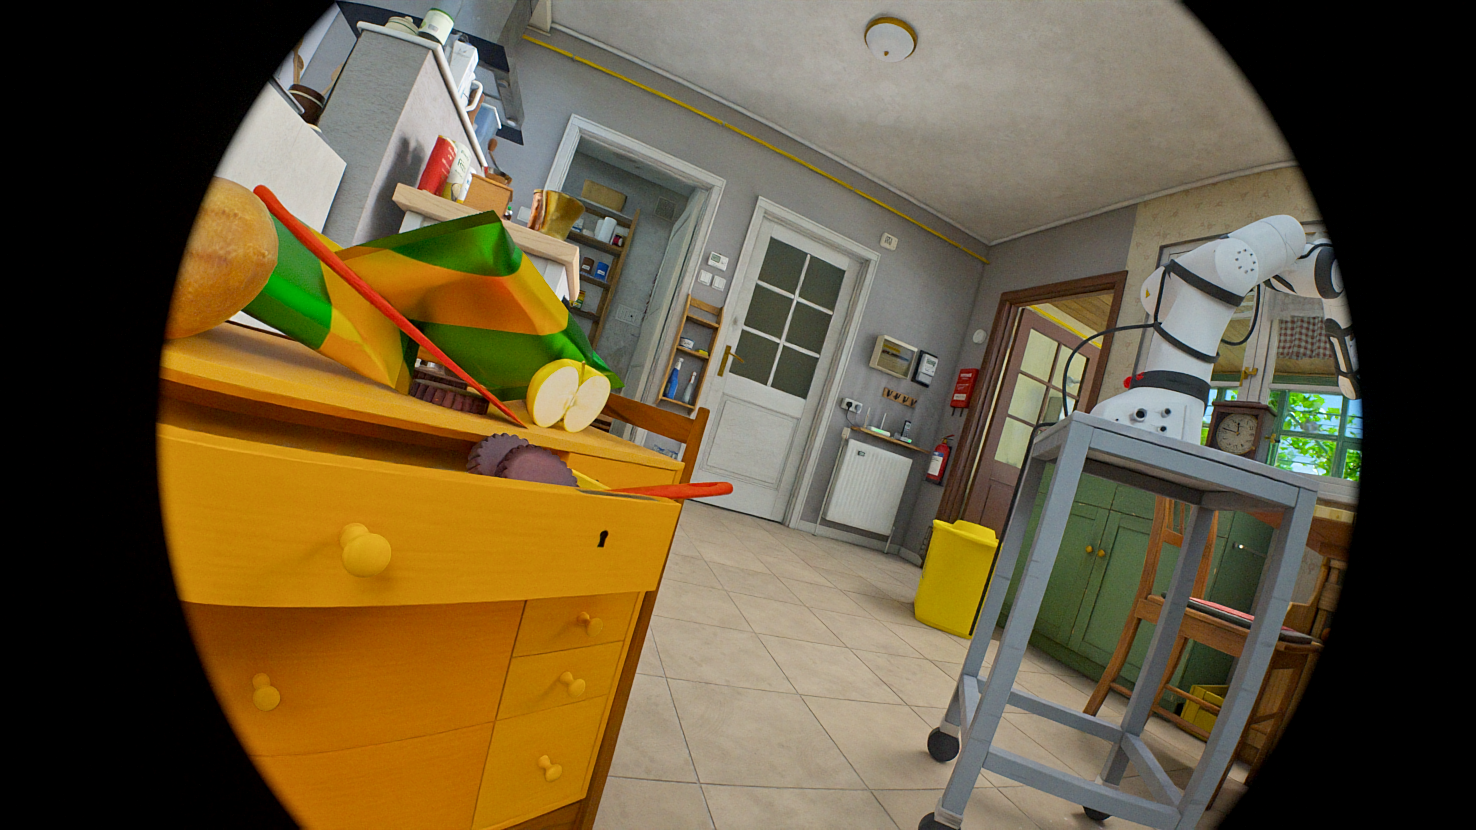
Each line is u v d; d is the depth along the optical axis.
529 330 0.431
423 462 0.406
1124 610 1.990
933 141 3.068
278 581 0.173
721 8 2.482
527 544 0.259
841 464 3.741
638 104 3.135
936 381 4.040
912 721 1.244
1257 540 1.793
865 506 3.821
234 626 0.255
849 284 3.804
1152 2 1.603
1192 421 0.801
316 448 0.336
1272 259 0.813
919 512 3.994
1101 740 1.409
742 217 3.422
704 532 2.699
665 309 3.446
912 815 0.859
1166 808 0.656
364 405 0.295
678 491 0.358
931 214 3.889
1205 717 1.583
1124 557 2.059
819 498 3.805
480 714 0.407
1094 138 2.534
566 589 0.285
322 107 1.114
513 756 0.443
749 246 3.443
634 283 4.979
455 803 0.402
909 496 4.059
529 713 0.449
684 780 0.792
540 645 0.443
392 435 0.443
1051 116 2.504
